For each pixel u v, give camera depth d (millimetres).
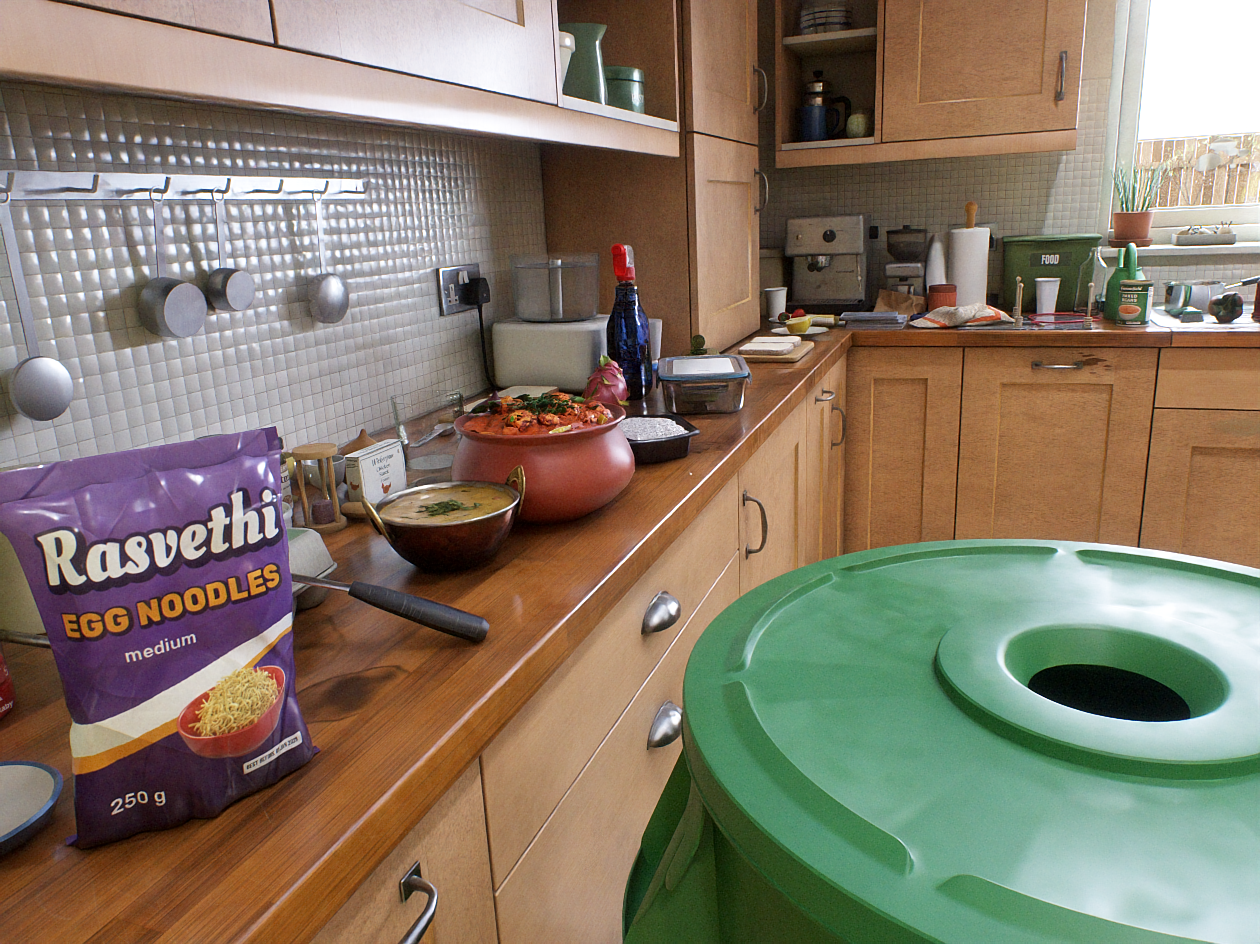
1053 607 854
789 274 2965
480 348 1836
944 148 2529
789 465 1846
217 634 520
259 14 799
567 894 866
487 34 1158
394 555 957
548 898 826
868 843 567
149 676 502
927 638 837
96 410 1041
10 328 944
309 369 1369
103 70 665
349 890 523
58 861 510
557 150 2021
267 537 535
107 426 1055
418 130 1599
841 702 736
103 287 1041
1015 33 2402
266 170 1267
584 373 1738
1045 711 683
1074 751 640
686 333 2029
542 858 809
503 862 739
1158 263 2709
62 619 485
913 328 2462
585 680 881
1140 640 794
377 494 1110
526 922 785
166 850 514
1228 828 570
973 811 597
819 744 680
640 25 1850
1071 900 518
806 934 600
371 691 677
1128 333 2240
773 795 624
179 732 509
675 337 2040
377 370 1524
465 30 1110
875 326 2497
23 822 536
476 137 1780
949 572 982
